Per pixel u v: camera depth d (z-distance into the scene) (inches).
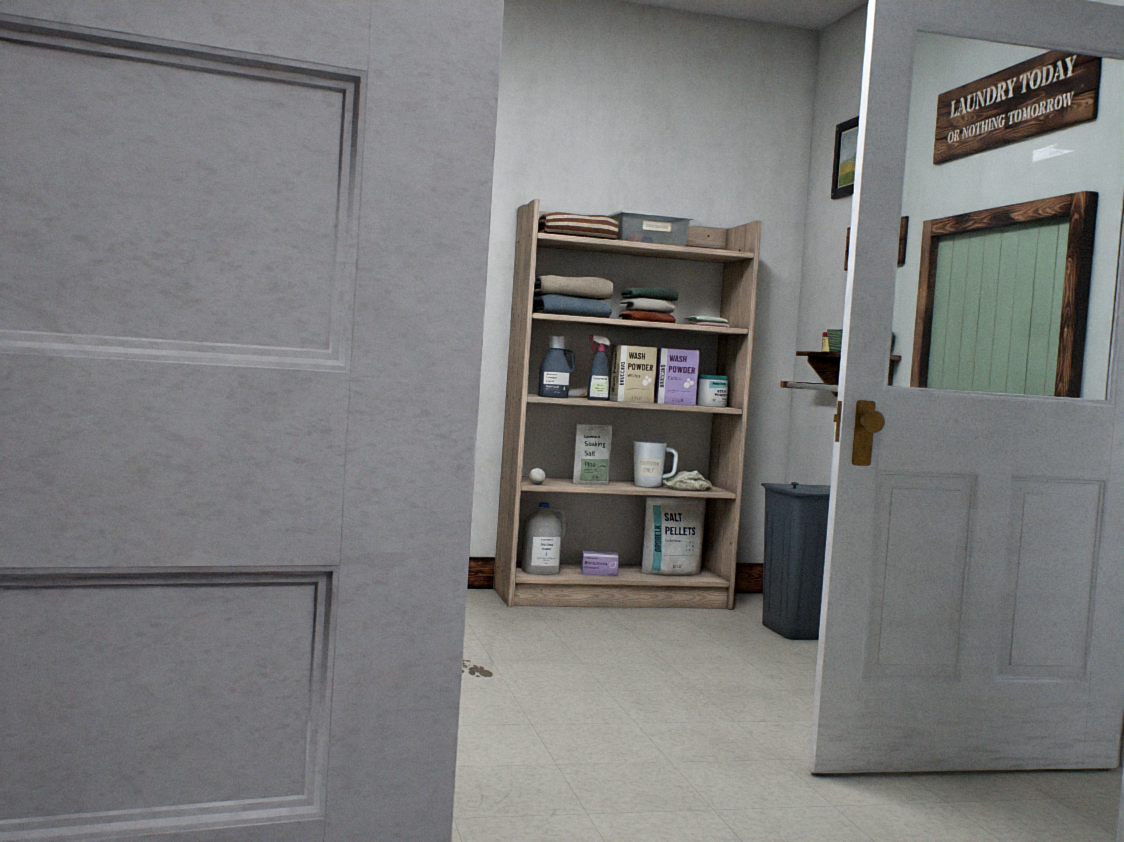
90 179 33.05
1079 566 118.03
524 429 178.53
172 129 33.79
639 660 152.86
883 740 114.24
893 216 110.82
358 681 36.64
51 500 32.85
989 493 115.07
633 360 185.04
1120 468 118.19
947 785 113.13
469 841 92.88
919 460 113.12
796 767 115.42
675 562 190.33
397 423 36.51
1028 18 112.62
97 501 33.32
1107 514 118.20
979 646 115.94
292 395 35.21
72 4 32.13
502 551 186.75
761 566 203.87
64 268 32.96
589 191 192.58
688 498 200.35
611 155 193.07
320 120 35.38
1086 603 118.87
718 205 198.13
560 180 191.28
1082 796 112.56
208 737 35.45
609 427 189.28
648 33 193.20
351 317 35.76
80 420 32.99
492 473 191.80
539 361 192.45
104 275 33.38
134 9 32.74
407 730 37.38
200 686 35.25
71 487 33.03
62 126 32.67
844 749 113.34
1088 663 119.07
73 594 33.68
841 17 192.29
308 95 35.19
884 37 109.42
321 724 36.47
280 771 36.38
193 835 35.04
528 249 179.10
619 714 128.90
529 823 97.24
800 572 169.35
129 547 33.74
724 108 197.24
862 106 110.33
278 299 35.30
